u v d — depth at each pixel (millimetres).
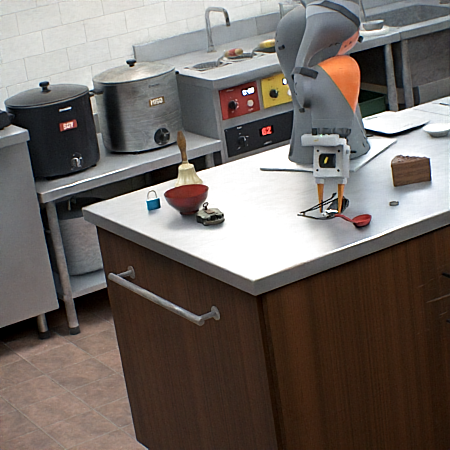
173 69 5068
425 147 3654
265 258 2954
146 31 5539
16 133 4602
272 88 5172
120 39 5480
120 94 4973
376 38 5382
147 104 4992
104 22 5423
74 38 5364
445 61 5705
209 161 5096
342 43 3539
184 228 3253
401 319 3102
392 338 3099
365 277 3014
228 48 5611
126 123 5009
